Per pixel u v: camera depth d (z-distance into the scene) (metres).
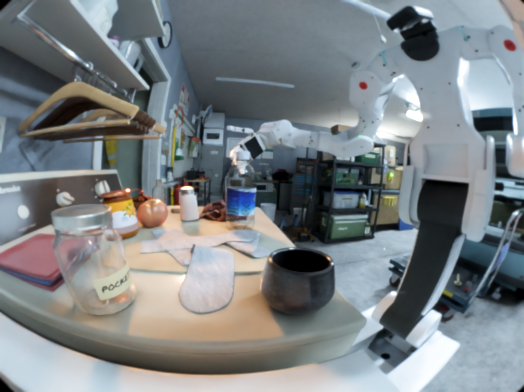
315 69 2.124
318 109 3.832
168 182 1.852
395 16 0.248
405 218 0.411
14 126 0.225
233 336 0.141
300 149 5.304
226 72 2.320
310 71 2.197
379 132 5.138
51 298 0.114
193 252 0.288
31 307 0.082
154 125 0.491
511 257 0.665
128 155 1.818
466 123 0.242
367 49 1.451
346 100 3.111
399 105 2.845
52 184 0.307
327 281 0.171
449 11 0.434
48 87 0.310
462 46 0.168
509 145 0.184
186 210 0.526
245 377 0.092
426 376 0.248
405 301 0.388
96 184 0.501
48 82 0.298
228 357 0.132
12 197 0.174
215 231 0.451
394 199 3.037
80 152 0.607
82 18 0.136
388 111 3.281
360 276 1.649
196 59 1.895
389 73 0.389
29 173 0.232
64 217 0.110
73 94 0.276
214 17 1.107
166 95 1.588
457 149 0.286
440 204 0.321
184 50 1.648
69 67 0.307
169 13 0.933
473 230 0.246
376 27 1.041
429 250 0.351
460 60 0.196
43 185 0.275
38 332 0.081
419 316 0.340
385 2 0.661
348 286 1.485
